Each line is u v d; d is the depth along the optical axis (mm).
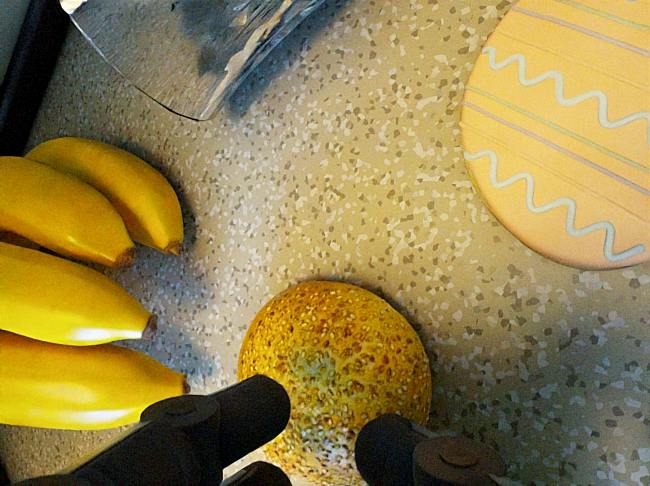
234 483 103
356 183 171
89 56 272
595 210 122
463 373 146
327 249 176
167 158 229
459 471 83
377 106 168
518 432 137
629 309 124
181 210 222
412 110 160
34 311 155
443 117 154
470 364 145
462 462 85
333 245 175
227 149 207
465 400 146
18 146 304
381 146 166
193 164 219
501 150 136
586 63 125
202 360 209
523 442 136
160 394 175
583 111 125
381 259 164
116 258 179
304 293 154
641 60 119
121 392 168
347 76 175
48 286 158
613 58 122
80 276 163
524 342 137
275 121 193
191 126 221
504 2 145
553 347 133
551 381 133
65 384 165
